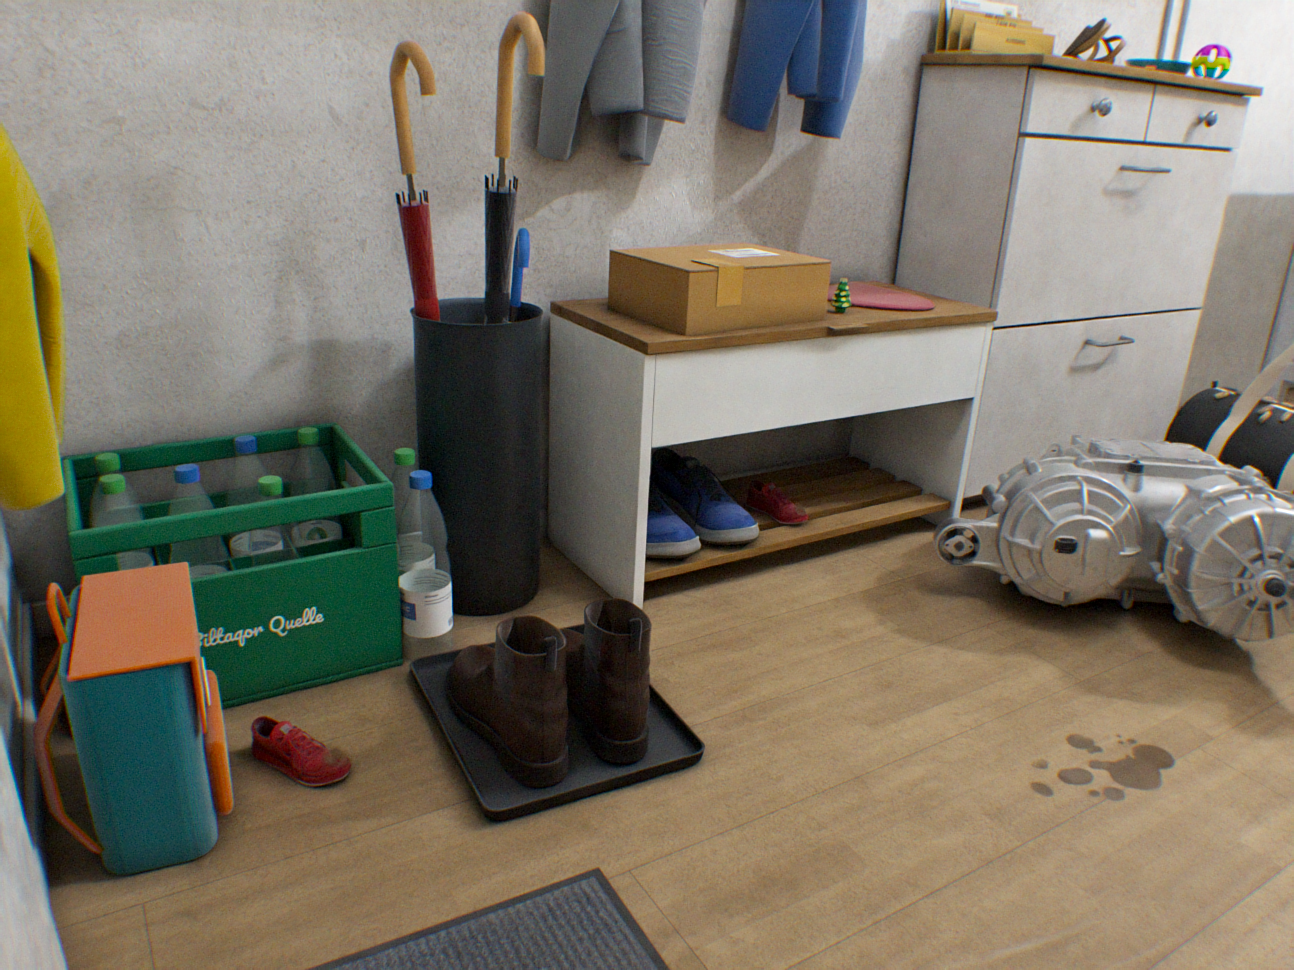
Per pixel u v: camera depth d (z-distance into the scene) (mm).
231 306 1425
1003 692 1422
